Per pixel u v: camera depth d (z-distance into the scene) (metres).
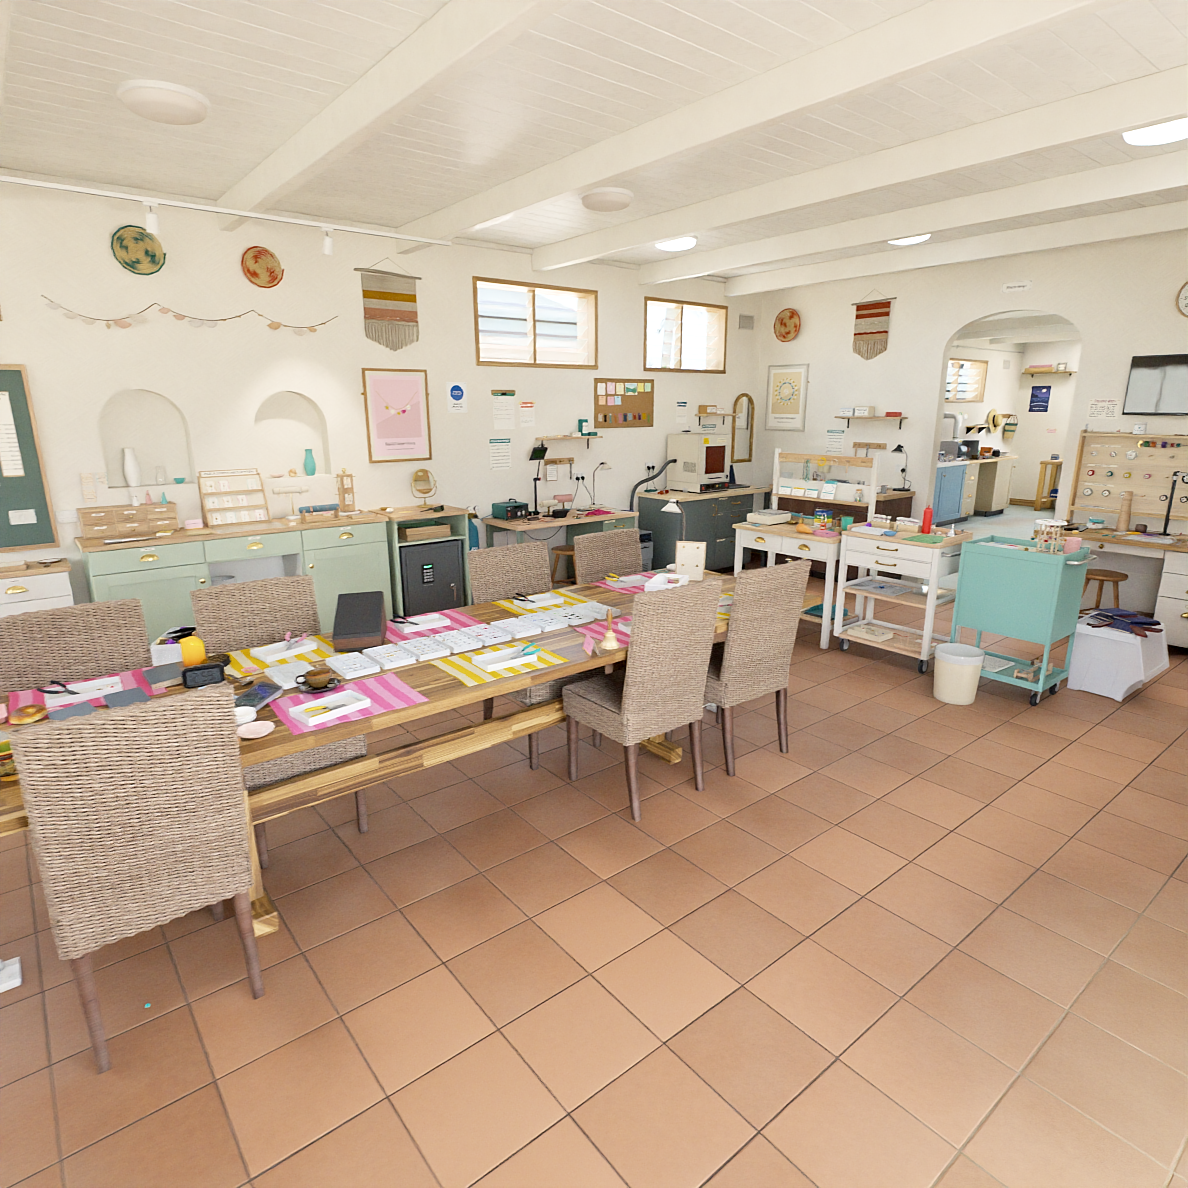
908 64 2.442
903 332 6.861
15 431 4.244
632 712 3.012
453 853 2.897
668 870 2.788
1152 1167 1.706
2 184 4.026
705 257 6.230
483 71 2.850
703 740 3.862
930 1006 2.159
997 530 10.174
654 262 6.689
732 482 7.891
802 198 4.132
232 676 2.676
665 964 2.322
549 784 3.420
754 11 2.419
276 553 4.885
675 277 6.524
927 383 6.766
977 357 11.264
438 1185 1.669
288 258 4.987
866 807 3.220
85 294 4.344
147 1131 1.794
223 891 2.100
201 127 3.422
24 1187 1.668
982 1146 1.753
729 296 7.655
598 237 5.469
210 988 2.232
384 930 2.475
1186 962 2.327
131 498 4.691
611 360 6.876
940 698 4.364
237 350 4.903
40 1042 2.046
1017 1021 2.106
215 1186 1.668
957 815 3.156
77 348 4.370
